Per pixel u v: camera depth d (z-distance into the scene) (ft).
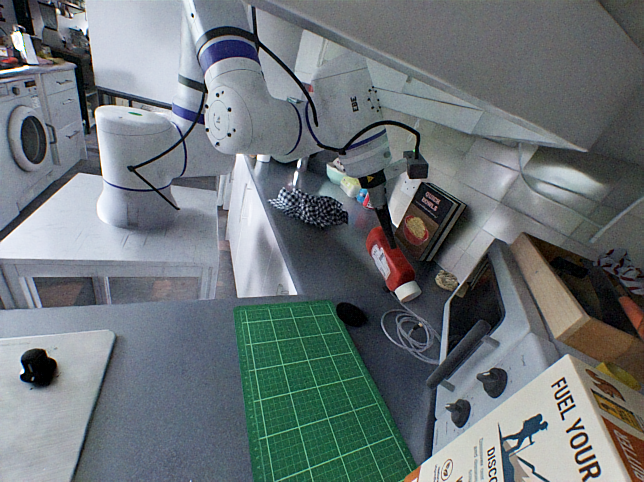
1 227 5.426
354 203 4.314
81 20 12.704
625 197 1.895
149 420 1.121
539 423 0.677
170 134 2.207
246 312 1.751
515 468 0.671
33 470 0.893
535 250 1.540
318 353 1.642
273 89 7.200
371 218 3.954
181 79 2.192
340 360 1.645
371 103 1.412
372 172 1.563
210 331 1.564
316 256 2.607
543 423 0.666
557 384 0.691
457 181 3.111
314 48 4.634
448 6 0.284
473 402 1.179
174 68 9.017
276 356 1.540
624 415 0.579
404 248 3.378
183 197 3.035
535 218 2.384
